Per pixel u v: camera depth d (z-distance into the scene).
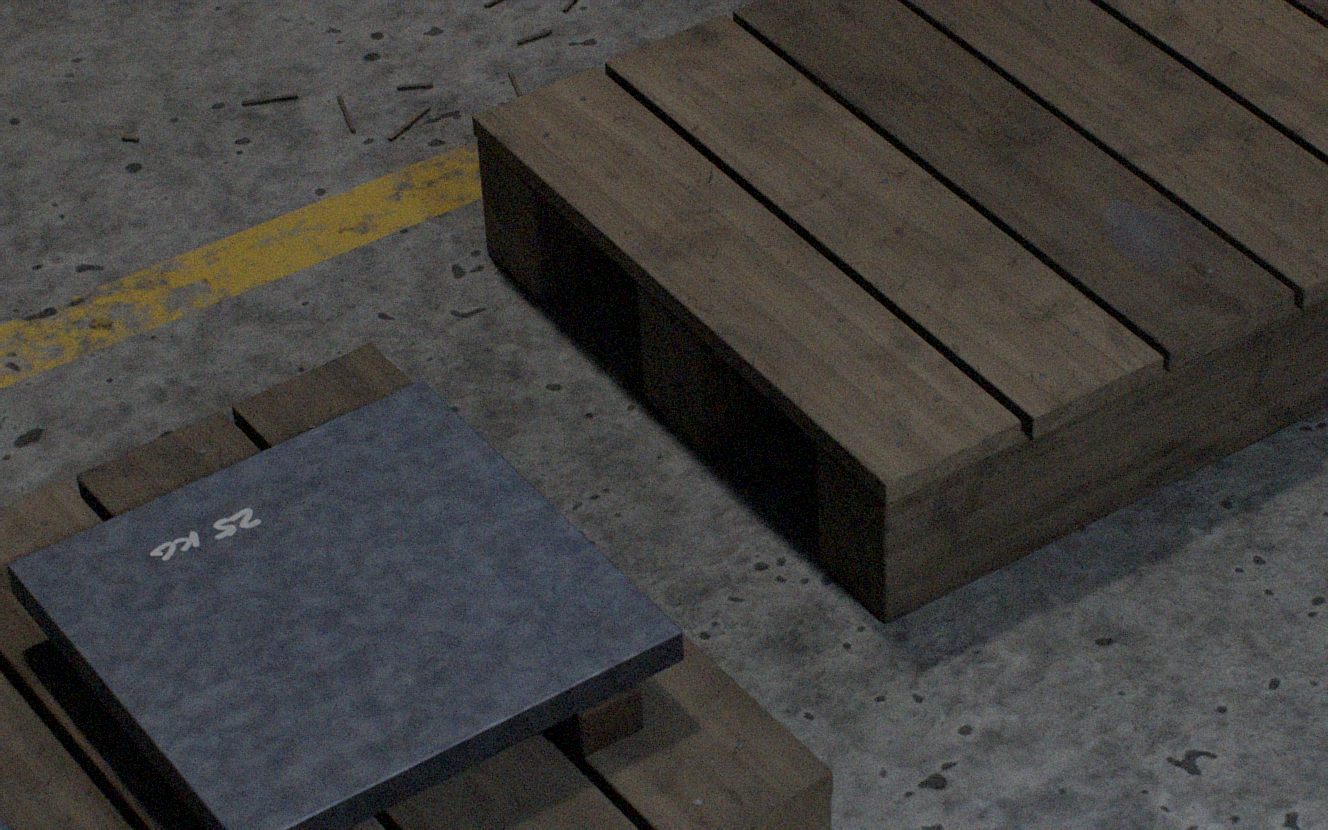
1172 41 3.034
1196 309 2.745
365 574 2.445
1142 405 2.726
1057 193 2.870
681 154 2.936
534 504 2.494
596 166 2.928
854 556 2.691
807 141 2.941
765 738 2.400
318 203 3.148
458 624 2.401
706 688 2.441
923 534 2.657
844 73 3.017
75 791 2.391
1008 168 2.900
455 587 2.430
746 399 2.850
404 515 2.491
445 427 2.565
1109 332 2.727
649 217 2.870
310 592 2.433
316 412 2.693
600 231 2.860
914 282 2.786
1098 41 3.039
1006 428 2.645
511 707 2.337
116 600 2.435
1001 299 2.765
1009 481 2.682
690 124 2.968
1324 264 2.783
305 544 2.472
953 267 2.799
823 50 3.046
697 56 3.047
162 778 2.395
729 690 2.438
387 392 2.708
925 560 2.675
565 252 3.007
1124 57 3.019
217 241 3.110
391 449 2.548
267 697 2.354
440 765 2.315
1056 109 2.966
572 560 2.447
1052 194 2.869
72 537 2.488
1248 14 3.061
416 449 2.547
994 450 2.650
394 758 2.304
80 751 2.429
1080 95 2.978
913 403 2.671
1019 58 3.024
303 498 2.510
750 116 2.973
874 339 2.734
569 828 2.344
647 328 2.854
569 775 2.382
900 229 2.841
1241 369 2.774
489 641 2.387
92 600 2.436
